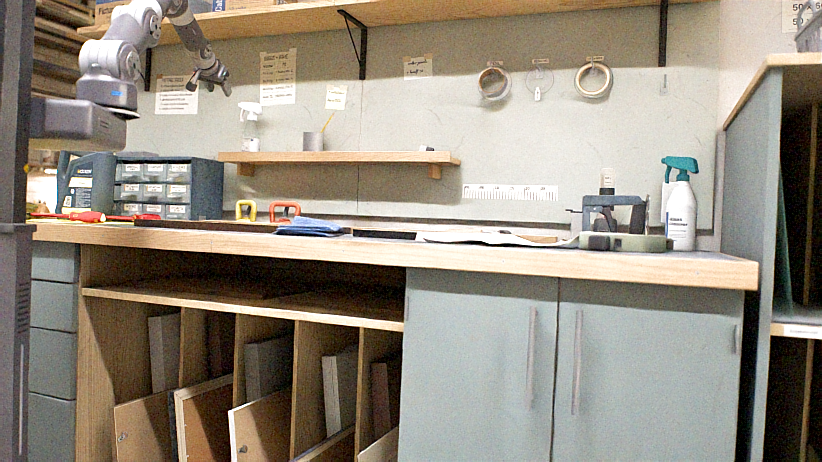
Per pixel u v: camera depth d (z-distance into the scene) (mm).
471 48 1973
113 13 1409
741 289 1051
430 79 2022
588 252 1139
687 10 1743
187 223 1592
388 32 2077
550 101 1883
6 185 1104
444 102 2005
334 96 2148
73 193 2058
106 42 1314
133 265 1799
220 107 2323
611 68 1819
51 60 4389
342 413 1706
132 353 1809
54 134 1182
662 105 1768
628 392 1117
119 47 1306
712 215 1736
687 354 1082
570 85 1861
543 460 1171
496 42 1944
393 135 2069
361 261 1287
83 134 1188
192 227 1587
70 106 1182
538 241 1691
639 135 1790
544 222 1889
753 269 1026
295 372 1598
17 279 1114
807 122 1340
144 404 1731
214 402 1721
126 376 1790
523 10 1877
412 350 1268
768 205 1054
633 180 1796
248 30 2195
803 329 1033
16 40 1105
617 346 1124
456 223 2007
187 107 2379
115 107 1313
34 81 4275
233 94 2302
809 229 1305
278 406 1691
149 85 2447
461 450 1230
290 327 1903
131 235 1513
